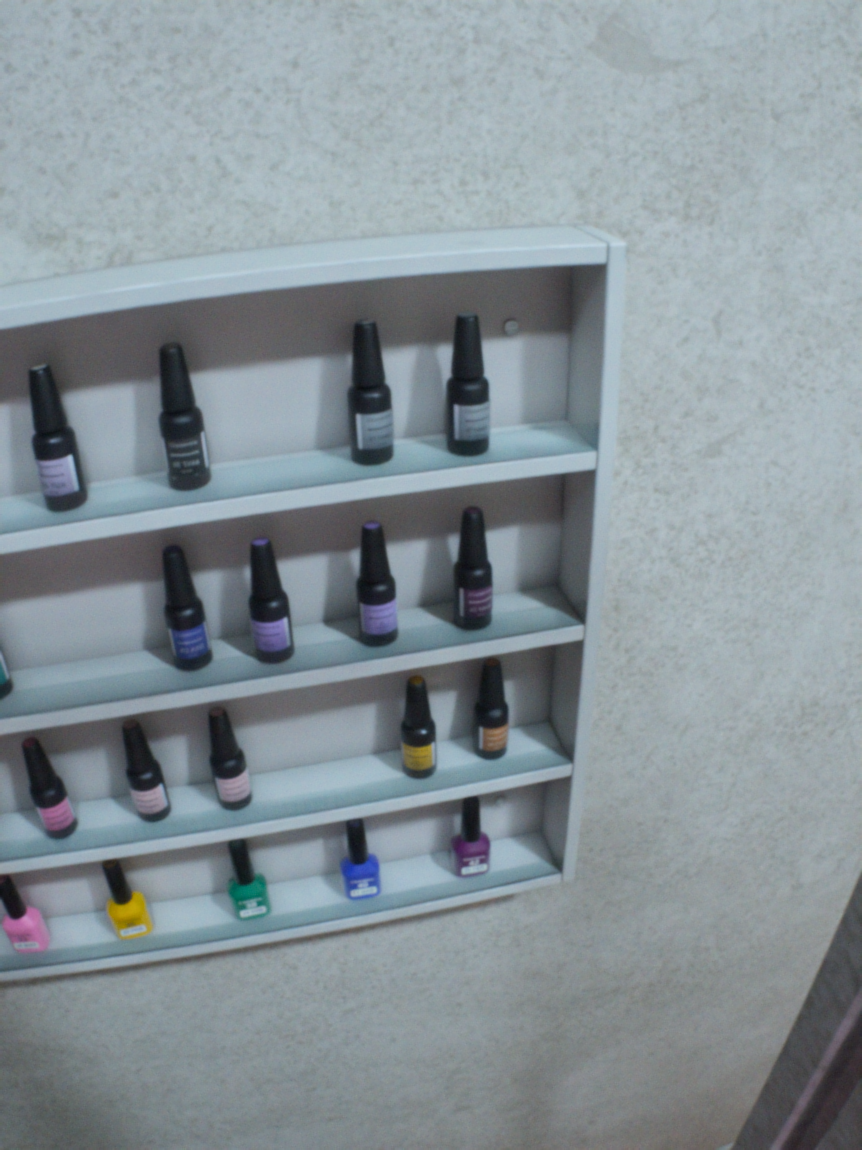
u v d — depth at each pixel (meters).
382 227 0.503
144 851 0.628
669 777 0.811
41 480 0.492
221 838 0.639
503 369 0.562
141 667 0.587
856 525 0.710
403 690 0.675
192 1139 0.968
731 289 0.575
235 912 0.710
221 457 0.547
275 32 0.431
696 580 0.697
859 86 0.515
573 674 0.655
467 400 0.524
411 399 0.558
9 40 0.397
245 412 0.536
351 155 0.477
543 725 0.722
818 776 0.873
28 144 0.429
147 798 0.624
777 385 0.622
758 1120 0.224
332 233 0.498
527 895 0.851
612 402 0.533
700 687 0.760
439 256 0.463
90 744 0.632
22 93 0.414
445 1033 0.952
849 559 0.728
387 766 0.687
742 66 0.495
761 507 0.676
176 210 0.469
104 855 0.621
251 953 0.802
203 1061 0.881
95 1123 0.909
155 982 0.795
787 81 0.505
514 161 0.500
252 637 0.612
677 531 0.668
